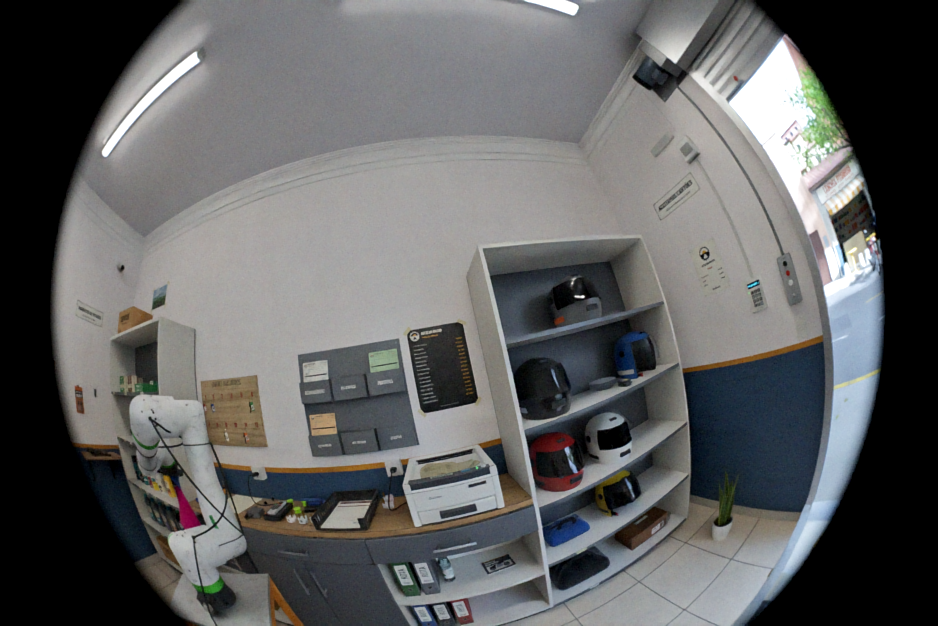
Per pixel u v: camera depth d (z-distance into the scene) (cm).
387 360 123.8
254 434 99.5
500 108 141.0
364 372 121.4
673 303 135.7
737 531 47.2
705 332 111.4
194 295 111.1
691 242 113.0
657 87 91.9
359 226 141.5
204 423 45.0
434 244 145.1
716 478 88.8
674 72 71.1
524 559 88.0
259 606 18.7
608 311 150.7
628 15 58.7
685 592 35.6
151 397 28.3
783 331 56.4
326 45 69.6
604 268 158.9
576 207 170.5
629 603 51.1
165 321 77.2
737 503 63.9
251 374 109.3
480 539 75.8
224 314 113.7
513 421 98.0
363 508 92.4
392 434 111.5
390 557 68.3
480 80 117.1
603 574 77.7
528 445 122.8
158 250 108.9
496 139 166.8
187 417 38.6
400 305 133.2
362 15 60.1
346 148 144.7
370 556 67.1
